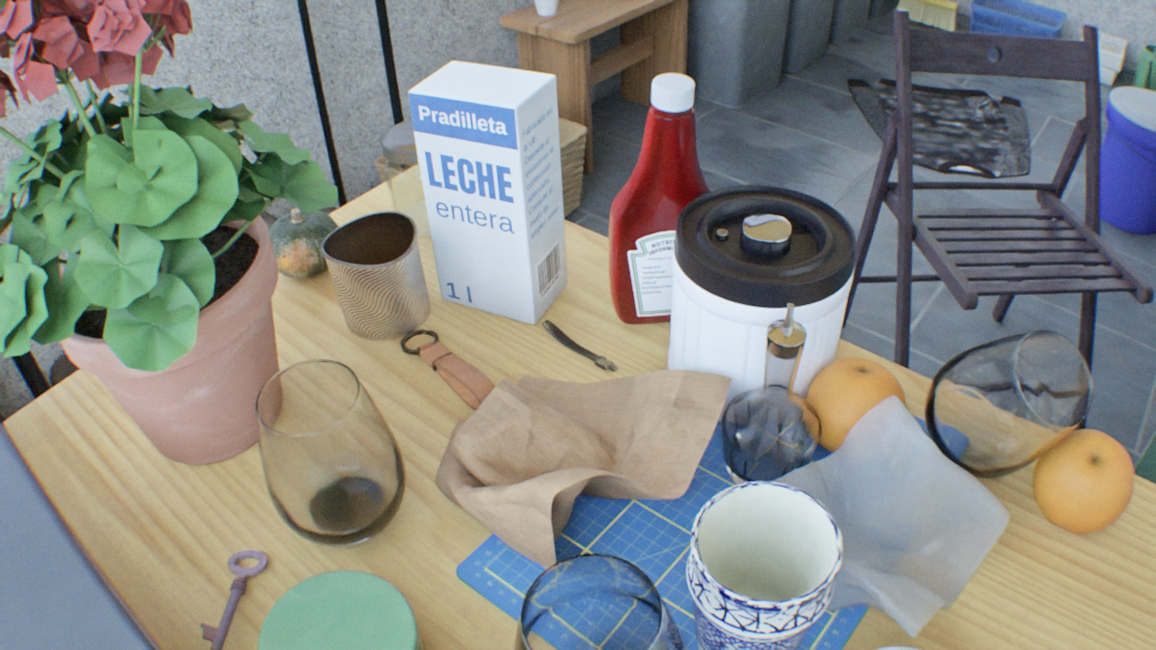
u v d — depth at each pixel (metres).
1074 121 2.800
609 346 0.672
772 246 0.550
